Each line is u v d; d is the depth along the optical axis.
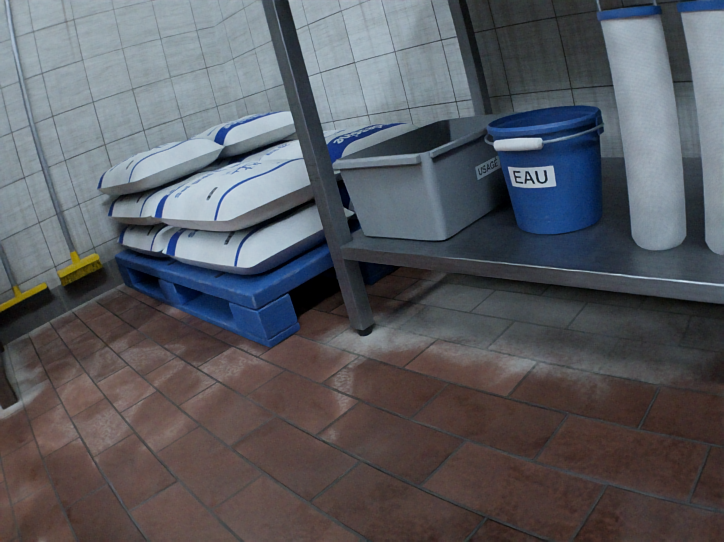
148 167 1.578
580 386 0.794
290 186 1.263
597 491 0.579
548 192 0.817
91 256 1.941
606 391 0.760
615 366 0.811
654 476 0.563
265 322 1.203
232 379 1.117
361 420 0.875
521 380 0.861
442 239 0.953
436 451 0.752
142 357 1.339
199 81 2.307
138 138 2.129
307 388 1.015
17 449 0.978
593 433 0.683
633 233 0.717
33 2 1.676
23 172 1.771
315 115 1.012
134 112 2.100
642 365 0.787
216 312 1.465
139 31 2.057
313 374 1.061
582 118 0.759
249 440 0.888
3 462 0.929
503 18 1.329
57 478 0.853
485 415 0.801
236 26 2.194
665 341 0.824
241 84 2.345
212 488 0.775
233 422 0.954
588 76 1.231
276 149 1.741
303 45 1.943
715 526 0.446
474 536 0.576
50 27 1.757
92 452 0.931
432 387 0.916
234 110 2.457
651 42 0.576
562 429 0.714
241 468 0.814
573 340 0.925
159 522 0.708
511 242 0.867
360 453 0.791
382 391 0.944
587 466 0.627
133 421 1.025
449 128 1.269
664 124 0.613
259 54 2.159
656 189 0.649
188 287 1.470
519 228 0.919
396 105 1.749
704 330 0.808
